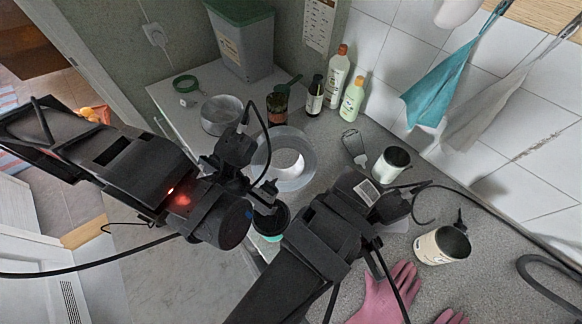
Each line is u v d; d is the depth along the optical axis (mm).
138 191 191
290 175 450
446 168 680
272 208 330
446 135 564
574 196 477
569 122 422
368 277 503
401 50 594
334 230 212
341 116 813
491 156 562
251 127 834
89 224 1438
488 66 471
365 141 750
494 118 513
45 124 238
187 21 926
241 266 601
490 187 607
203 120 778
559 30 369
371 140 753
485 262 545
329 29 746
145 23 839
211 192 228
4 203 1270
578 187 463
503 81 446
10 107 1989
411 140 725
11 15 2659
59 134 242
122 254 209
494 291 510
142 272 585
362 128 783
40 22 670
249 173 664
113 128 245
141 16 817
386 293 482
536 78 425
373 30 624
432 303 493
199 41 1013
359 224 248
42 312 964
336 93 769
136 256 606
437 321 467
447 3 284
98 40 784
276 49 1051
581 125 412
